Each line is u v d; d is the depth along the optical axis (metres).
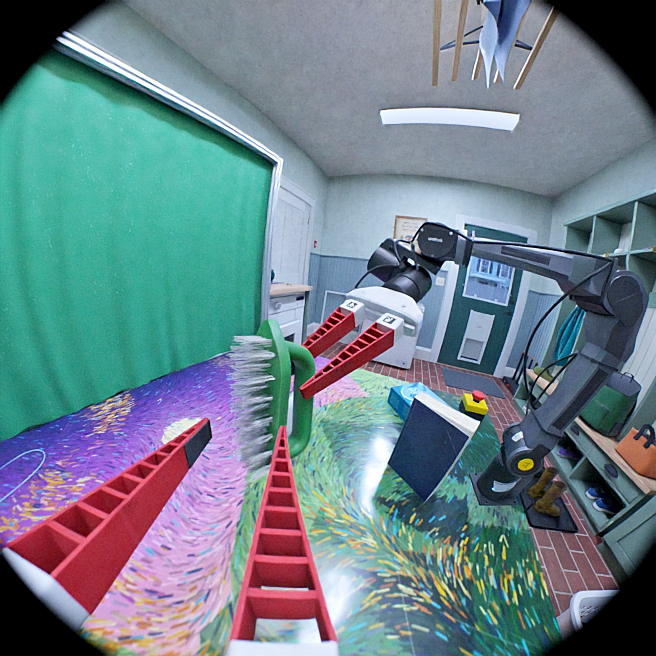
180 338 0.571
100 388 0.342
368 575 0.154
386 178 2.426
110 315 0.360
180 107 0.307
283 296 1.378
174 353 0.558
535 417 0.213
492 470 0.249
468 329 2.430
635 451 0.340
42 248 0.188
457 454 0.220
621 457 0.399
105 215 0.288
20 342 0.174
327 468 0.334
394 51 0.611
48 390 0.227
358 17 0.438
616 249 0.650
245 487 0.270
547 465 0.864
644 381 0.474
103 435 0.263
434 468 0.253
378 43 0.577
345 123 1.443
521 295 1.992
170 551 0.140
